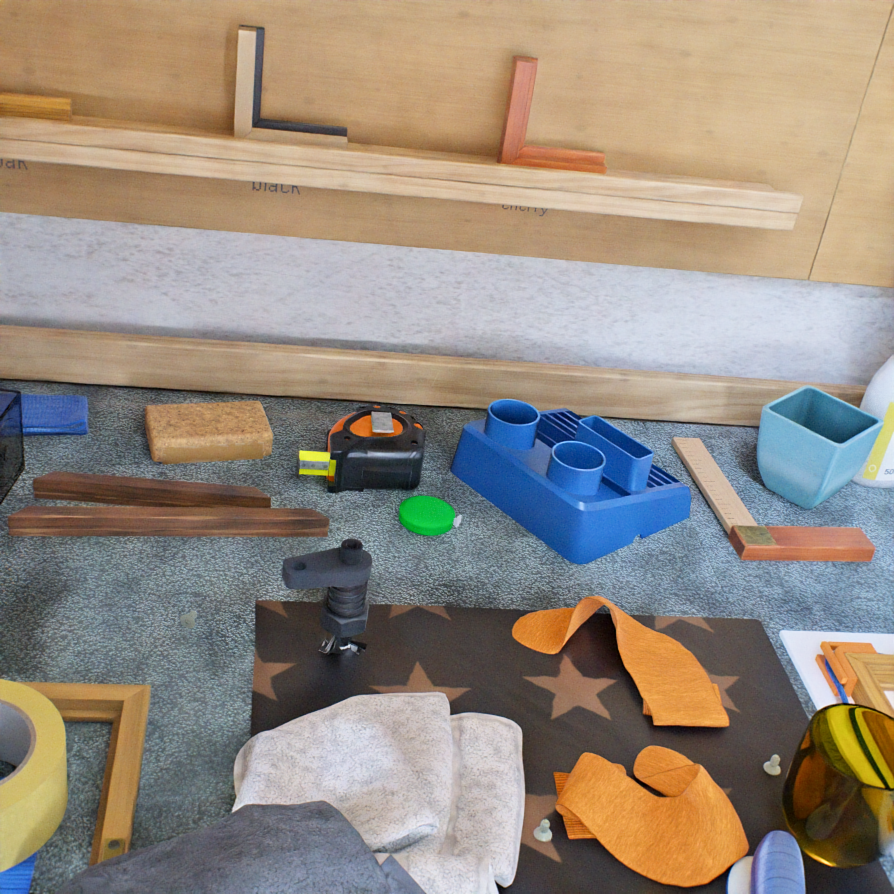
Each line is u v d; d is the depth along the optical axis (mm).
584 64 1106
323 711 832
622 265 1237
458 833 760
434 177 1062
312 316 1229
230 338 1232
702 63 1117
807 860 797
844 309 1293
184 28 1051
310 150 1037
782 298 1277
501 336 1265
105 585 939
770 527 1109
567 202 1088
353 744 792
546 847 777
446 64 1092
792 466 1150
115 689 822
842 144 1174
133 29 1047
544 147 1112
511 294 1240
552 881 754
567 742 860
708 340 1295
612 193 1088
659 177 1155
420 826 727
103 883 673
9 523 968
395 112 1110
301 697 862
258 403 1155
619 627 951
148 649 885
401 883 685
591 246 1202
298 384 1218
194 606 932
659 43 1103
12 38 1040
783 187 1191
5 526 985
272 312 1222
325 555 875
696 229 1205
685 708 890
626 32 1094
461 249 1189
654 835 794
